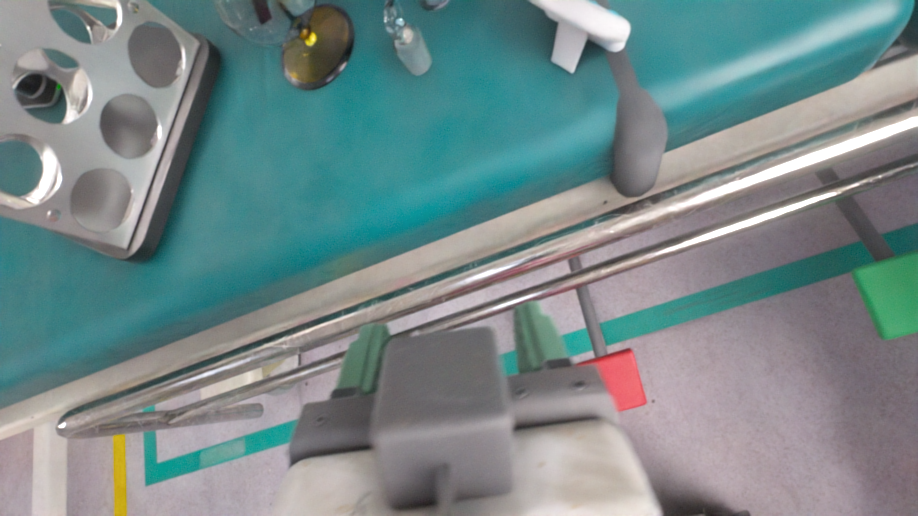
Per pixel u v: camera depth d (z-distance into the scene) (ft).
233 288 1.393
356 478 0.392
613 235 1.250
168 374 1.600
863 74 1.265
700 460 2.658
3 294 1.642
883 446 2.435
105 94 1.279
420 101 1.289
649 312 2.886
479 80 1.247
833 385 2.547
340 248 1.321
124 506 3.749
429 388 0.367
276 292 1.469
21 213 1.166
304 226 1.321
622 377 2.299
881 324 1.827
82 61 1.219
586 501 0.347
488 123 1.214
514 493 0.361
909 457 2.396
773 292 2.713
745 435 2.619
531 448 0.396
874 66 2.026
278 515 0.372
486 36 1.267
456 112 1.249
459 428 0.335
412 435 0.335
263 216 1.371
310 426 0.457
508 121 1.199
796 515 2.484
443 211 1.266
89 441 3.988
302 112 1.404
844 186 1.572
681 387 2.758
